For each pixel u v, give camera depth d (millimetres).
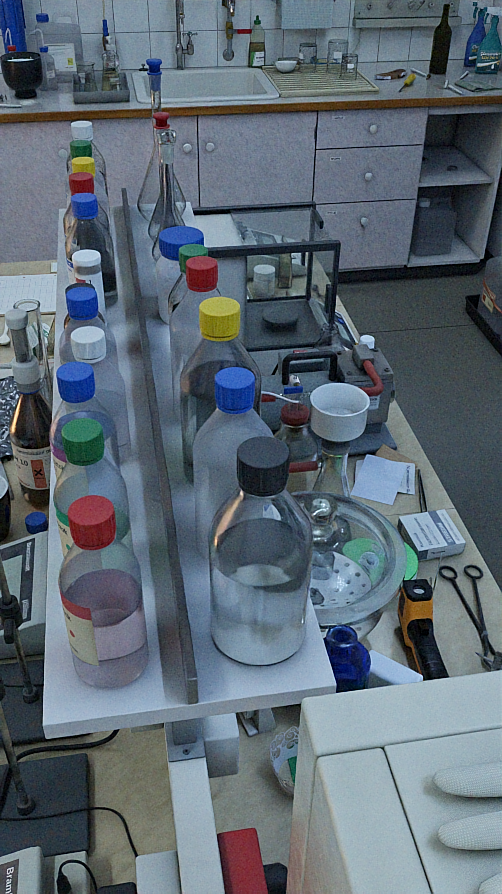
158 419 851
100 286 1021
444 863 473
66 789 1022
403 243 3835
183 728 880
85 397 687
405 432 1648
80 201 1020
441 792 507
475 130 3894
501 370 3361
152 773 1057
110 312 1096
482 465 2867
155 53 3743
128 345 1028
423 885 463
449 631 1246
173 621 677
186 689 613
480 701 560
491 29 3665
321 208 3664
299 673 637
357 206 3687
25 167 3345
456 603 1291
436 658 1159
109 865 964
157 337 1044
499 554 2521
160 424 896
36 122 3249
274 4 3704
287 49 3827
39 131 3271
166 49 3741
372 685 1102
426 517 1406
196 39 3736
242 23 3729
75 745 1080
